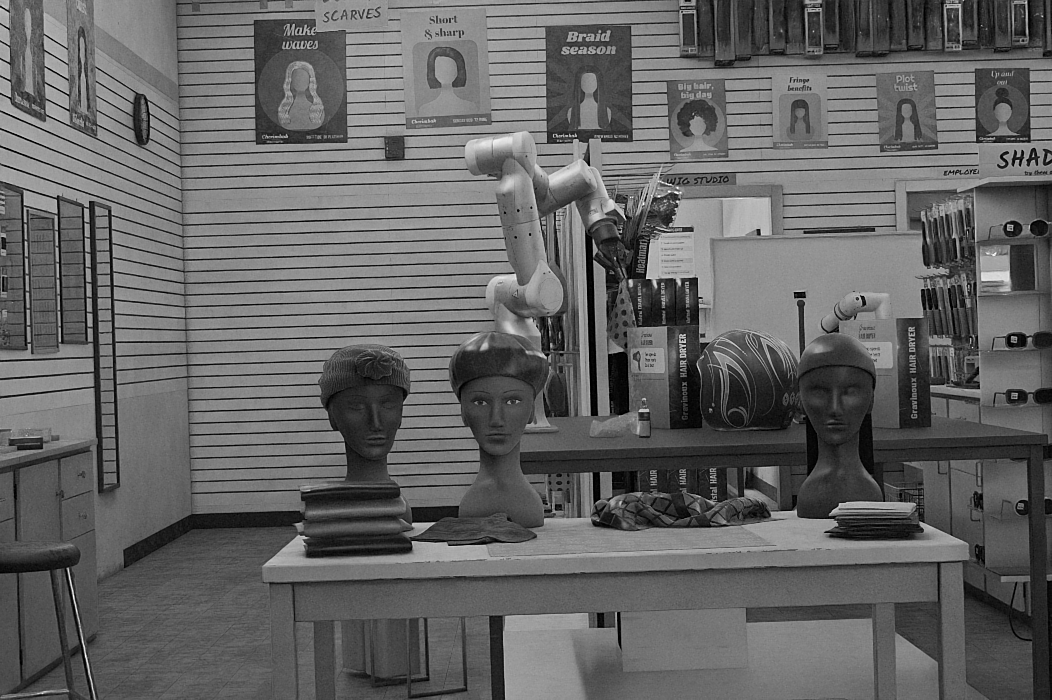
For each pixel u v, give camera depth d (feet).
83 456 25.548
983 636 23.999
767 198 43.813
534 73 41.836
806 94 41.777
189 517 41.429
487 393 12.389
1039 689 14.639
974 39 41.258
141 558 36.168
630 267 26.837
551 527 12.532
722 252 41.647
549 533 12.132
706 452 14.564
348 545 11.210
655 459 14.591
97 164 33.510
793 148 41.780
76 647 25.072
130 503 35.399
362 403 12.342
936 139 41.774
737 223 50.054
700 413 17.389
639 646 17.974
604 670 18.096
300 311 41.811
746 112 41.786
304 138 41.798
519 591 10.903
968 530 26.803
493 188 41.799
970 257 30.280
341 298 41.809
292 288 41.810
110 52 34.835
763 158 41.787
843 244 41.622
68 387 30.873
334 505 11.242
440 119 41.792
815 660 18.262
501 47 41.793
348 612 10.905
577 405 25.940
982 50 41.774
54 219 30.122
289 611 10.870
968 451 14.628
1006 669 21.641
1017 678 21.065
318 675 12.971
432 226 41.803
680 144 41.784
